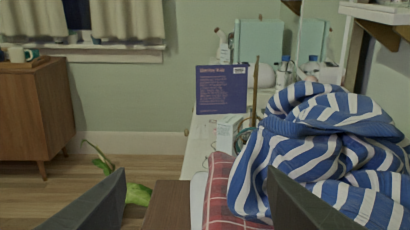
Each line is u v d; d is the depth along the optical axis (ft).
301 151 1.170
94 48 7.413
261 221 1.201
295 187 0.347
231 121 2.942
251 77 5.142
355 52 2.863
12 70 6.407
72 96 8.078
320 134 1.254
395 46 2.512
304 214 0.301
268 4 7.194
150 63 7.726
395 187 1.190
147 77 7.843
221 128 2.934
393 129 1.238
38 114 6.693
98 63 7.775
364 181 1.210
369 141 1.404
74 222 0.287
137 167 7.887
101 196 0.331
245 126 3.783
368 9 2.089
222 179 1.602
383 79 2.739
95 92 8.020
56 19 7.019
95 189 0.346
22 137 6.879
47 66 6.849
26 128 6.807
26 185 7.234
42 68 6.660
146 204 5.910
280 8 7.211
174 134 8.289
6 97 6.595
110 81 7.912
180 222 1.699
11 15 7.019
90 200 0.323
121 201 0.385
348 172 1.235
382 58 2.763
